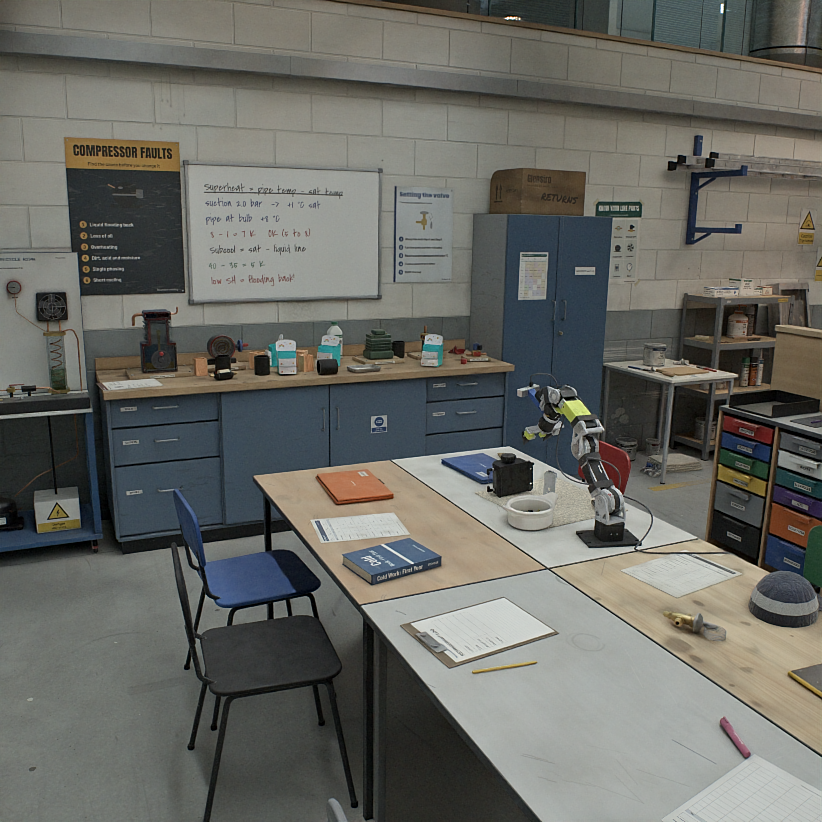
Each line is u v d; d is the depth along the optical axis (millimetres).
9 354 4174
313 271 4820
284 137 4587
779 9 8680
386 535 2574
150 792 2407
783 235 6410
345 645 3295
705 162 5371
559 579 2271
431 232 5100
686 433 6349
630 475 5636
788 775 1447
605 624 2014
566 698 1692
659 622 2027
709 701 1684
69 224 4214
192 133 4374
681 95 5689
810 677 1752
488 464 3291
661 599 2154
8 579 3829
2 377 4183
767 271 6418
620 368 5720
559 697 1695
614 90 5446
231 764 2546
